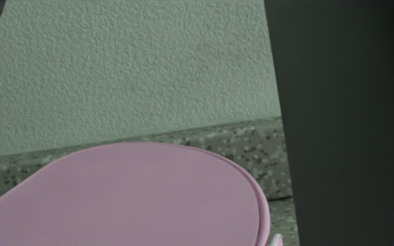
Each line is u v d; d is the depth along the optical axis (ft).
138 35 0.882
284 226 0.821
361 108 0.194
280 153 0.877
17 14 0.872
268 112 0.919
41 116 0.923
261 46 0.886
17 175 0.891
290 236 0.791
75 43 0.886
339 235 0.195
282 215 0.854
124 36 0.883
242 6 0.868
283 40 0.285
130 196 0.542
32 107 0.918
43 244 0.471
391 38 0.183
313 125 0.232
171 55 0.892
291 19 0.278
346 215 0.192
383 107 0.180
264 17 0.873
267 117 0.921
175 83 0.905
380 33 0.190
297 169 0.241
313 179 0.224
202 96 0.911
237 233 0.441
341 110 0.209
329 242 0.201
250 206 0.483
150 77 0.902
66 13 0.872
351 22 0.212
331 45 0.227
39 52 0.891
